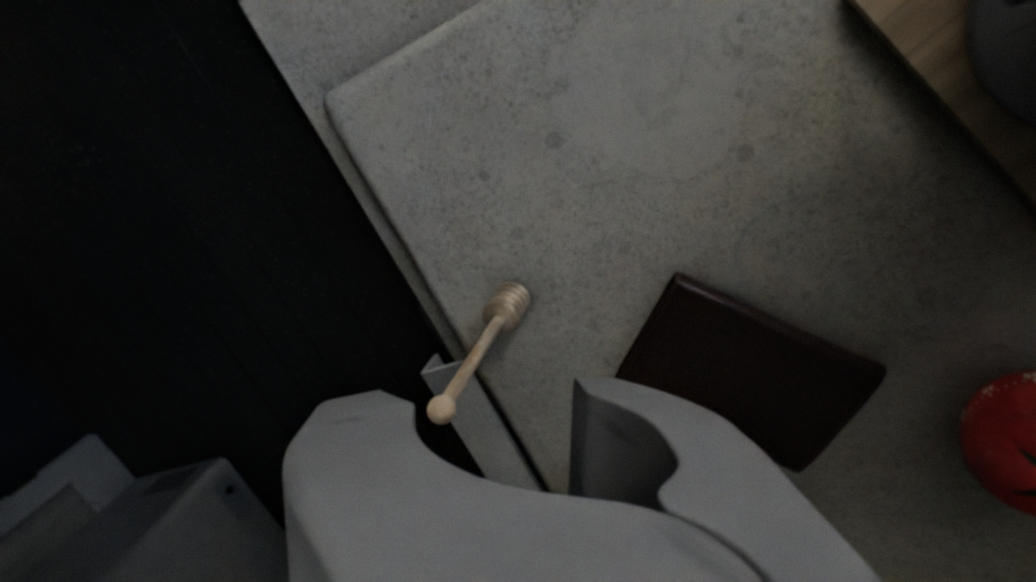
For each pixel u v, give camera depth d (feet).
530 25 0.924
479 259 1.140
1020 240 0.871
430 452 0.356
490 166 1.048
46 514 6.885
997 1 0.700
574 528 0.286
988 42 0.722
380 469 0.336
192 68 4.730
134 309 6.230
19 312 6.794
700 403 1.082
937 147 0.846
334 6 1.078
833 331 1.010
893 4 0.760
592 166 0.998
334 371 5.822
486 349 0.995
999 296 0.913
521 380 1.244
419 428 5.851
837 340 1.016
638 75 0.914
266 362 6.034
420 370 5.506
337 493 0.311
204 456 7.069
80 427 7.432
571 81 0.945
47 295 6.521
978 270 0.904
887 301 0.963
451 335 1.343
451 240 1.138
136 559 5.665
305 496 0.310
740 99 0.889
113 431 7.364
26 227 6.115
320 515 0.293
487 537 0.279
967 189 0.860
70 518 7.065
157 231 5.635
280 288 5.529
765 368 1.020
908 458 1.079
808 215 0.937
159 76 4.850
